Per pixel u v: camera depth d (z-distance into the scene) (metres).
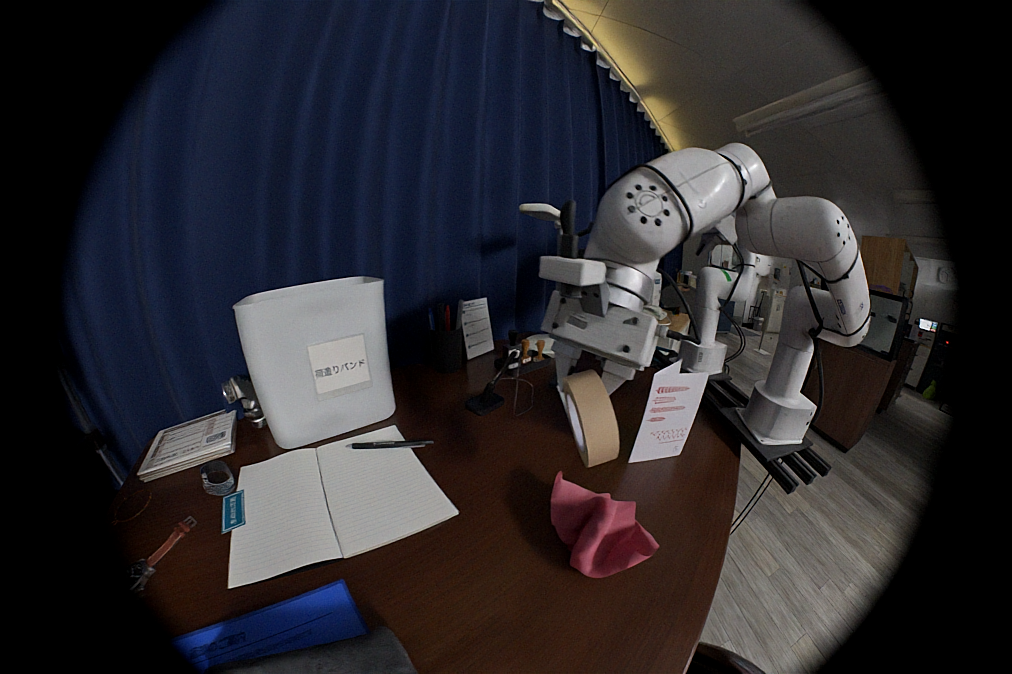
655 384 0.321
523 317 1.019
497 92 0.661
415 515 0.262
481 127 0.620
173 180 0.179
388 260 0.628
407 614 0.144
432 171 0.586
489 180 0.771
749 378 2.145
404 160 0.549
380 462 0.342
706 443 0.377
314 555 0.170
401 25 0.352
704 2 0.342
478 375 0.659
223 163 0.235
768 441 0.301
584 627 0.137
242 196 0.307
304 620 0.103
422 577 0.188
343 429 0.395
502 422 0.477
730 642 0.278
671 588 0.157
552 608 0.161
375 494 0.282
